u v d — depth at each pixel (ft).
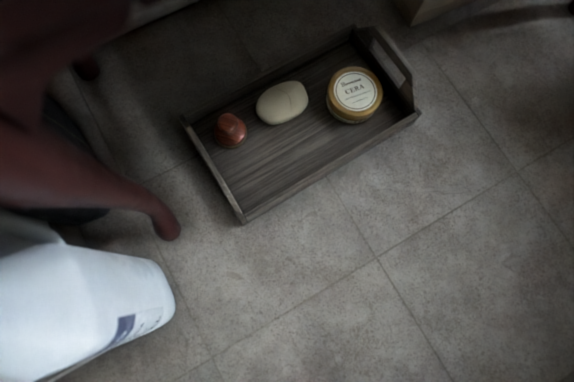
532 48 2.293
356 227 1.976
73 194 0.896
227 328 1.829
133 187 1.268
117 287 1.233
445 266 1.943
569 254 1.983
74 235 1.825
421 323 1.868
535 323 1.889
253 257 1.918
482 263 1.954
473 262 1.954
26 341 0.819
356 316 1.865
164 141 2.055
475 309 1.895
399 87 2.037
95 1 0.475
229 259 1.911
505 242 1.986
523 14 2.353
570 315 1.905
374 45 2.256
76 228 1.889
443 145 2.111
